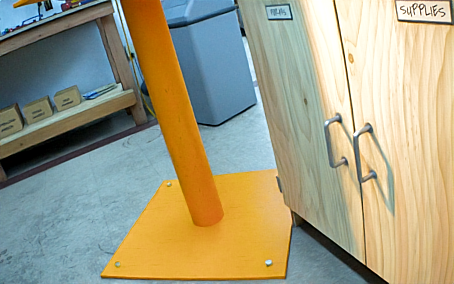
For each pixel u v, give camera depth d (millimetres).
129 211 1554
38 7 2470
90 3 2163
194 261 1139
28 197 1974
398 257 690
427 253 602
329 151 726
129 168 1971
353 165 731
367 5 527
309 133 846
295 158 960
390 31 507
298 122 874
